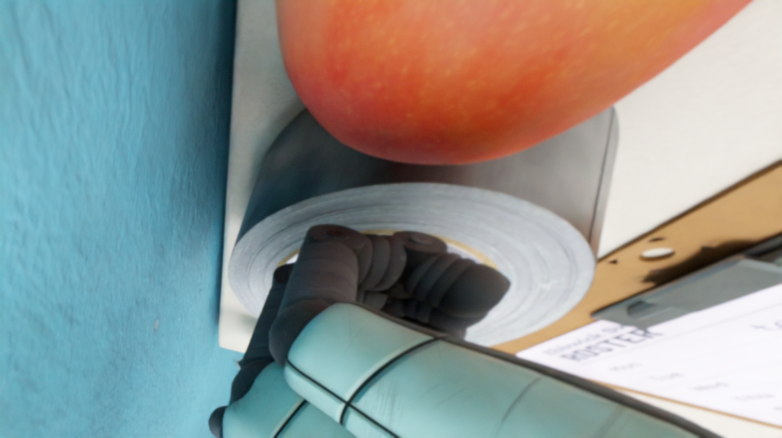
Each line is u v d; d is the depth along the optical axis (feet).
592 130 0.392
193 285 0.792
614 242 0.547
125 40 0.293
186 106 0.455
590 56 0.205
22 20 0.199
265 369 0.294
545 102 0.229
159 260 0.531
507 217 0.389
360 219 0.452
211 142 0.601
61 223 0.285
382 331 0.219
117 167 0.341
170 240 0.552
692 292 0.529
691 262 0.526
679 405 0.825
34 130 0.231
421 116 0.256
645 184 0.468
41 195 0.255
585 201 0.384
